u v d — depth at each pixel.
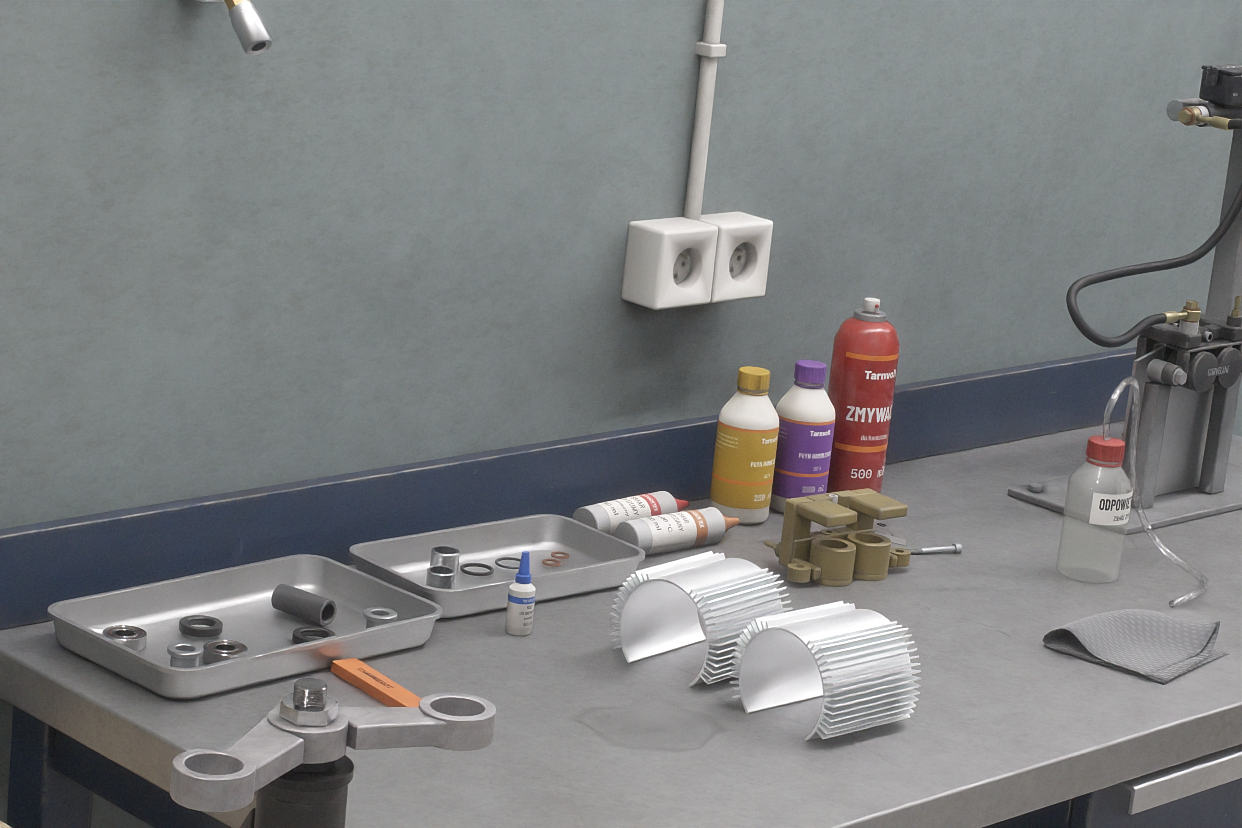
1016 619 2.746
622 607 2.525
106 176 2.457
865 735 2.422
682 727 2.398
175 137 2.495
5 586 2.445
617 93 2.837
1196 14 3.448
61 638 2.421
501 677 2.466
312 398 2.670
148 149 2.479
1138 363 3.080
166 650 2.444
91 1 2.404
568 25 2.772
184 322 2.550
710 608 2.481
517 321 2.822
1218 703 2.581
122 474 2.545
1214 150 3.541
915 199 3.182
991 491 3.146
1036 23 3.249
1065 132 3.333
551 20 2.755
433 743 1.850
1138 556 2.974
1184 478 3.192
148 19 2.447
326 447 2.696
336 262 2.650
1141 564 2.949
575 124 2.810
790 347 3.102
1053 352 3.421
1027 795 2.397
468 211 2.744
